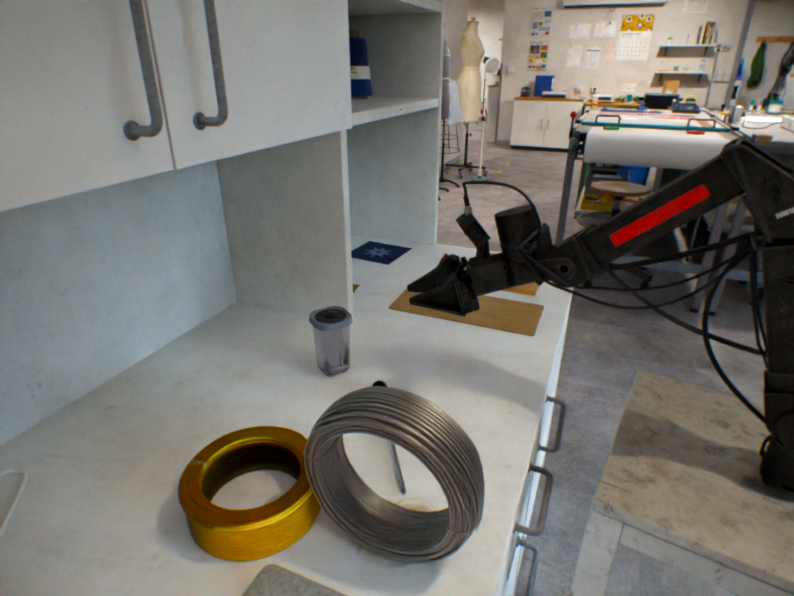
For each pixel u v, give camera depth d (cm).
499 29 1100.7
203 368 88.6
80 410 77.8
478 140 880.3
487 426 74.3
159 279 91.9
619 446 70.5
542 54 759.7
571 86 762.0
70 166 42.4
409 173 142.7
